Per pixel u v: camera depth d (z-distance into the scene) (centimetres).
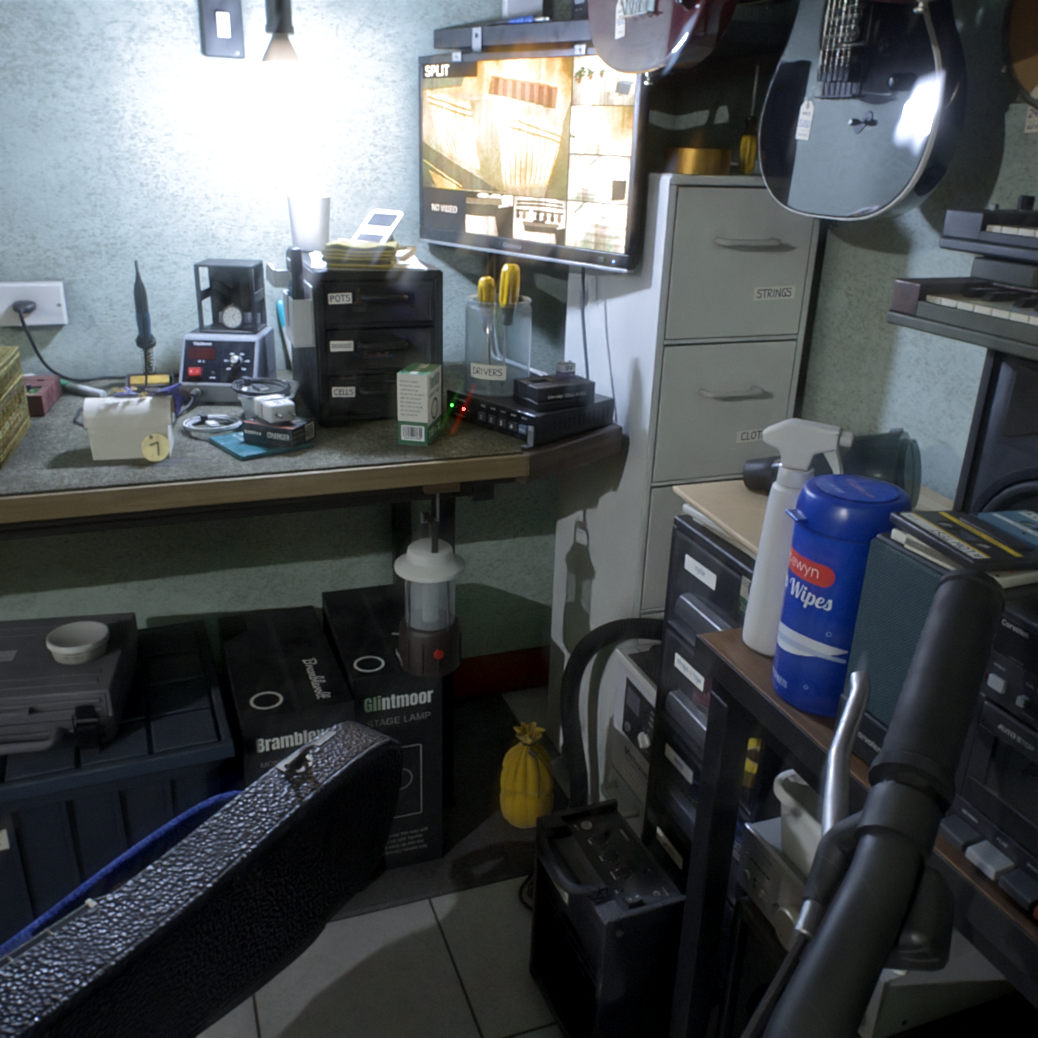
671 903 124.2
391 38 168.2
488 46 163.4
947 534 71.5
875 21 111.2
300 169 170.7
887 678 76.7
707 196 140.1
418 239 182.3
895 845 39.2
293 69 139.8
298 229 156.6
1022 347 78.6
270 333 164.5
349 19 164.8
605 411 150.4
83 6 151.0
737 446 158.0
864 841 40.0
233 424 140.4
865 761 80.3
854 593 82.3
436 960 152.9
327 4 162.8
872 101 112.9
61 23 150.8
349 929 158.2
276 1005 144.0
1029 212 93.1
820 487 83.5
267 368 162.9
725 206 141.7
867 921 37.4
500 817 184.8
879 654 77.3
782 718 87.9
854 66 114.8
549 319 197.5
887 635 76.2
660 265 142.4
